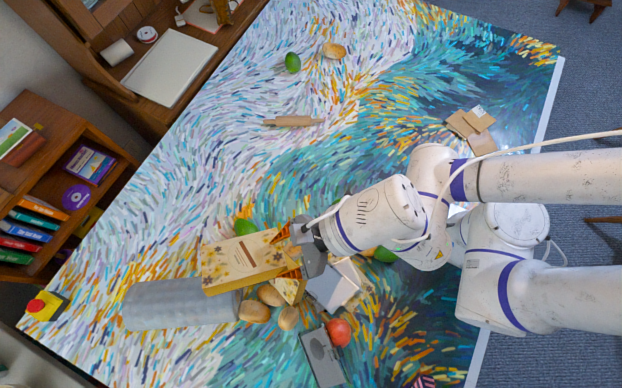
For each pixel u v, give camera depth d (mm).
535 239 757
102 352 934
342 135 1204
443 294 993
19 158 1037
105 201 1651
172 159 1167
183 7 1497
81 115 1432
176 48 1388
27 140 1032
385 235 505
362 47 1365
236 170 1151
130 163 1506
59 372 1047
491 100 1263
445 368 918
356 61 1337
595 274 536
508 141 1194
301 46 1367
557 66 1330
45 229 1287
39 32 1110
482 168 550
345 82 1296
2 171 1052
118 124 1630
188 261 1031
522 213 781
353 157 1170
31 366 1053
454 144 1190
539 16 2655
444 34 1392
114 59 1328
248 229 1001
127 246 1049
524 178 504
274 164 1159
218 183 1132
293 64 1257
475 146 1181
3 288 1453
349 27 1408
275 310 976
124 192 1119
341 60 1339
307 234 534
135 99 1279
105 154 1385
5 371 1037
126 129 1689
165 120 1268
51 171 1383
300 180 1136
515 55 1348
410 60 1339
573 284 558
